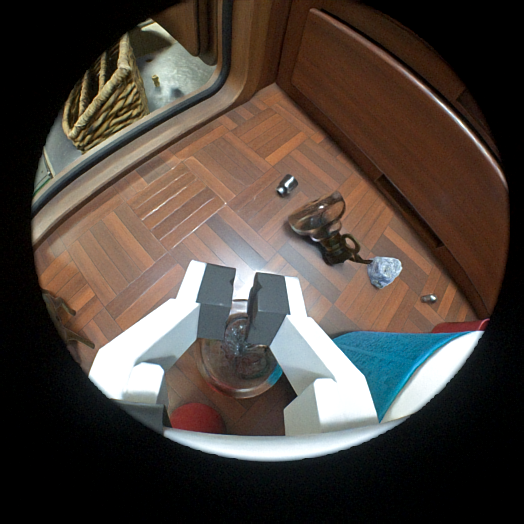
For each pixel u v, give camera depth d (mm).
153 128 375
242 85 412
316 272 334
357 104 339
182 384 248
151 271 296
